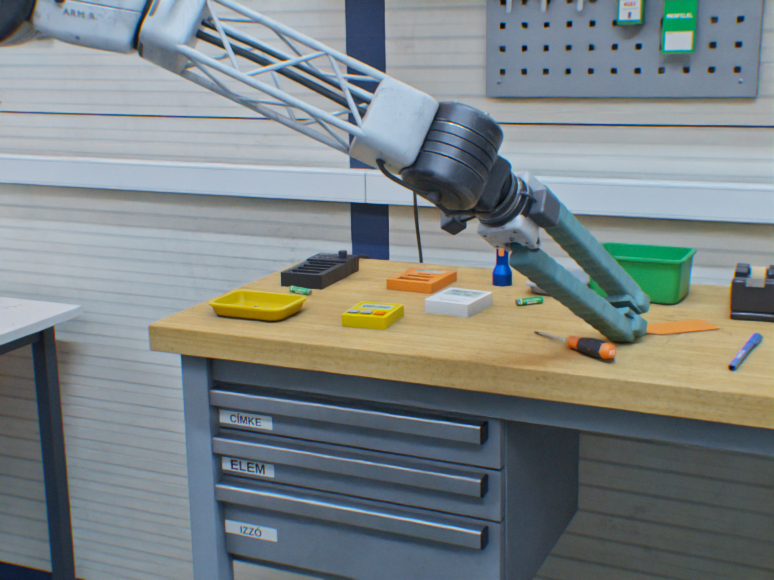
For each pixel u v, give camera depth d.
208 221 2.253
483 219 1.259
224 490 1.663
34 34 1.200
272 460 1.614
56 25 1.128
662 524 1.986
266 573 2.387
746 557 1.936
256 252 2.221
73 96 2.325
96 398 2.482
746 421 1.278
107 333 2.428
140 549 2.524
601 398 1.345
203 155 2.223
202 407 1.642
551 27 1.857
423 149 1.170
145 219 2.318
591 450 2.012
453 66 1.963
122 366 2.432
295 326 1.585
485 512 1.510
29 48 2.345
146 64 2.233
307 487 1.634
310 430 1.601
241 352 1.554
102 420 2.489
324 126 1.172
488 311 1.643
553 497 1.736
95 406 2.489
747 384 1.300
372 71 1.163
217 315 1.654
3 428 2.622
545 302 1.688
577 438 1.848
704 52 1.765
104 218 2.362
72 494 2.575
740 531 1.930
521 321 1.586
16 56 2.365
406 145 1.156
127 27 1.128
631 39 1.807
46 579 2.674
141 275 2.355
